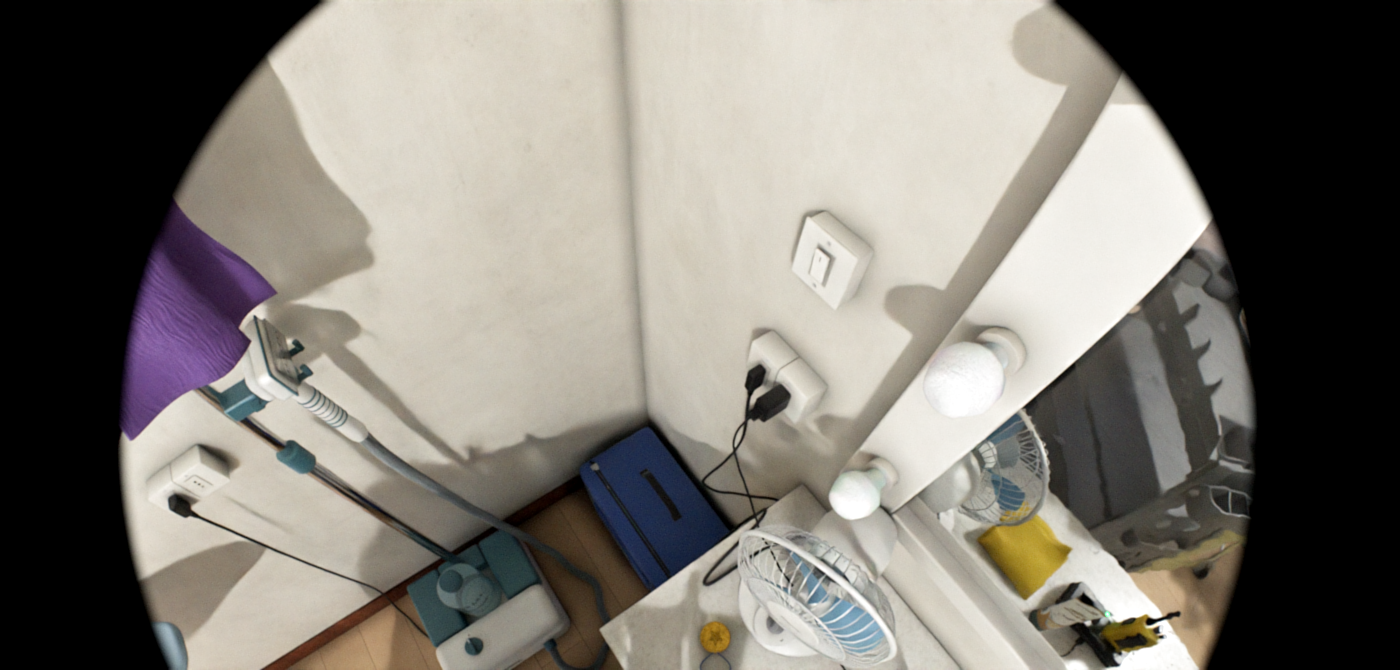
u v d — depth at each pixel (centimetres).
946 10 31.1
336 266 65.4
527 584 137.1
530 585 137.3
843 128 45.1
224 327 40.2
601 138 76.3
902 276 49.1
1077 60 25.8
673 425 144.8
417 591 134.6
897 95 38.6
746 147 57.8
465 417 108.5
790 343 72.4
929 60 34.6
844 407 69.5
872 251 50.1
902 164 42.1
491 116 63.2
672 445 157.5
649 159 77.6
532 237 83.3
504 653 126.3
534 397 118.5
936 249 44.0
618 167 82.8
